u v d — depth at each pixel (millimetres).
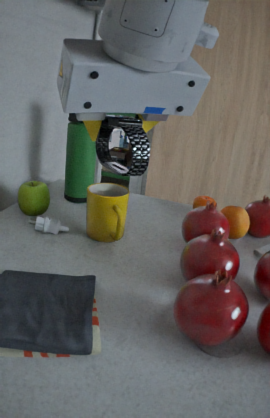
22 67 619
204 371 299
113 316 378
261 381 279
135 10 157
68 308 369
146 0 150
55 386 260
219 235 414
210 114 2121
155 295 430
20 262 464
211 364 309
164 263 517
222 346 338
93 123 251
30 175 781
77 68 185
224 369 301
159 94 227
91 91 205
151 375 291
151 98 228
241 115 2061
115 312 386
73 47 195
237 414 238
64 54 201
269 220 599
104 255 520
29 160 760
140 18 160
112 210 534
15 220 601
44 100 757
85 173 699
